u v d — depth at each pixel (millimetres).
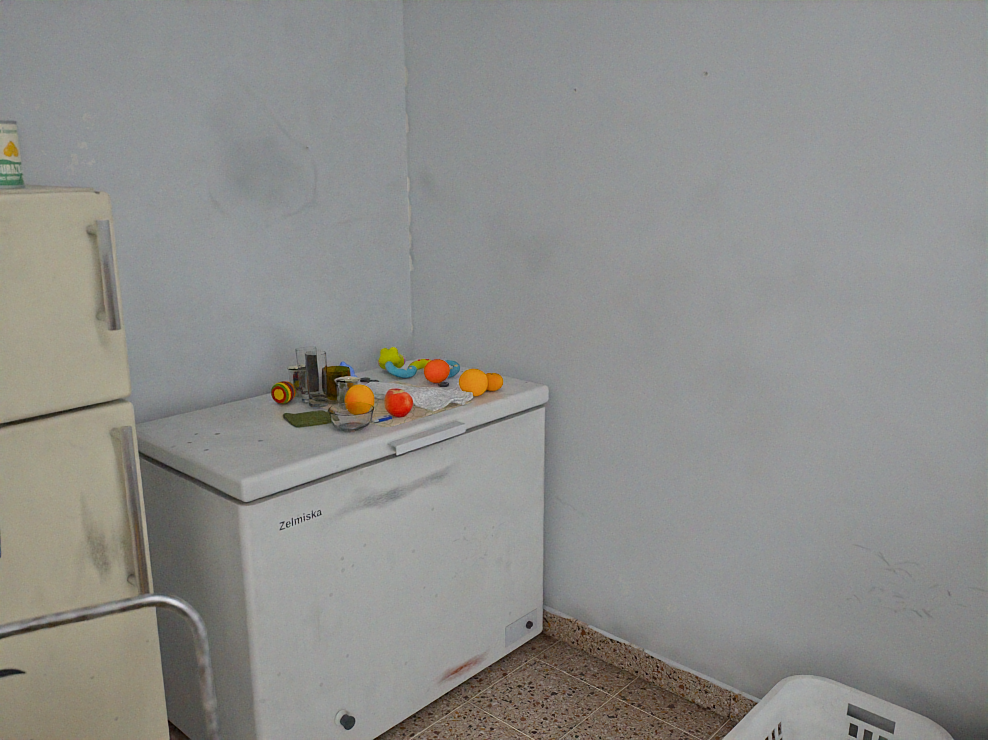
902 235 1864
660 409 2366
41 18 1981
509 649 2626
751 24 2003
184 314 2362
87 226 1502
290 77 2489
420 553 2261
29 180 2017
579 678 2572
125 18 2120
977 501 1859
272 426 2171
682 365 2294
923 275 1850
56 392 1509
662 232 2262
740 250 2123
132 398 2289
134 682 1711
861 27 1843
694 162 2164
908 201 1843
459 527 2361
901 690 2049
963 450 1859
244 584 1891
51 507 1535
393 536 2176
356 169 2718
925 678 2005
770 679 2286
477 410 2335
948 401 1862
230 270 2445
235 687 2011
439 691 2410
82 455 1561
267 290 2546
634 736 2314
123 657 1685
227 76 2344
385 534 2154
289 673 1994
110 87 2120
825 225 1971
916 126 1806
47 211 1450
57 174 2061
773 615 2245
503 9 2481
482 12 2535
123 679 1693
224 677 2040
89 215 1503
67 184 2081
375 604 2167
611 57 2270
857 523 2048
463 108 2654
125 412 1608
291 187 2551
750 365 2161
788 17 1943
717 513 2304
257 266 2508
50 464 1521
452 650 2423
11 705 1538
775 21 1964
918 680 2017
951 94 1752
